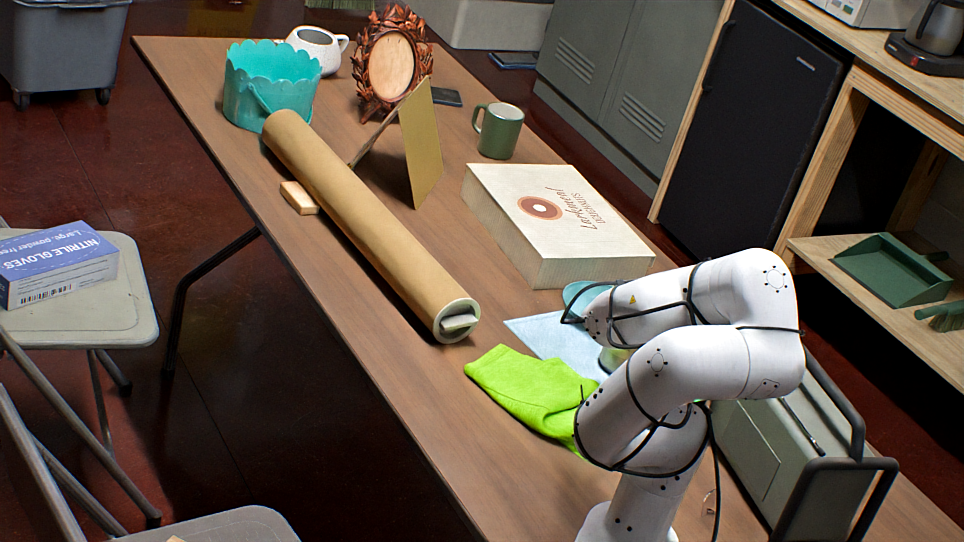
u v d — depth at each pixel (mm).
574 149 4684
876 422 3605
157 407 2913
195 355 3109
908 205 3988
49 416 2801
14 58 3813
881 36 3599
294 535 2041
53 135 3844
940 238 3998
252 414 2974
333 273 2162
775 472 1829
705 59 4052
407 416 1881
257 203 2297
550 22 4893
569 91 4818
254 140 2500
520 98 4968
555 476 1846
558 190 2479
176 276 3374
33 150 3742
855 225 3998
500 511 1753
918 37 3352
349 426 3023
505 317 2176
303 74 2627
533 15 5320
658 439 1523
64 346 2314
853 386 3741
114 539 1942
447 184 2541
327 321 2055
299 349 3233
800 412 1839
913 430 3616
